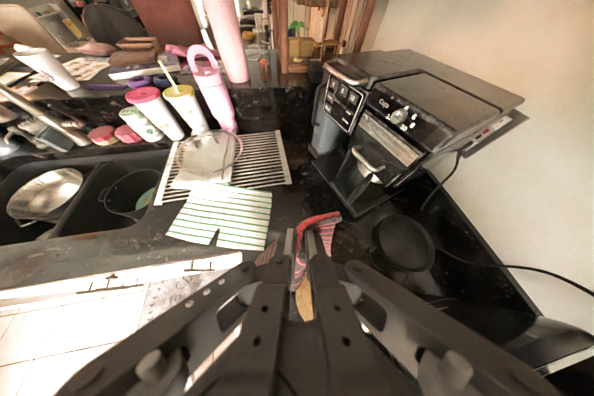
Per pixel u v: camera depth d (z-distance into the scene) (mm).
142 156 627
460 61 341
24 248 363
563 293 246
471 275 364
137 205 656
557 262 248
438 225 432
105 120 569
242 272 67
